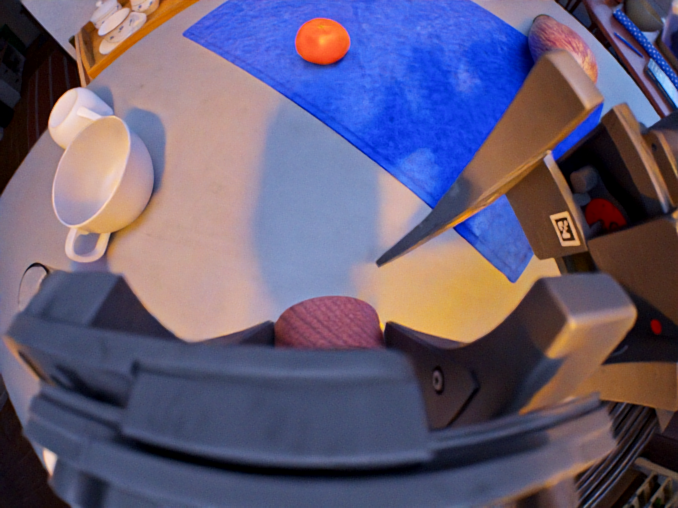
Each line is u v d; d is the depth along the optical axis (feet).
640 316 0.234
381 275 0.988
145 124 1.123
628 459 0.704
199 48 1.188
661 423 0.696
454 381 0.222
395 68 1.106
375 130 1.057
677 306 0.166
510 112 0.272
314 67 1.116
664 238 0.172
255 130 1.088
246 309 0.982
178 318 0.983
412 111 1.068
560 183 0.332
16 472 3.052
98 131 0.875
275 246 1.013
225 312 0.982
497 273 0.976
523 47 1.132
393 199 1.027
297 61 1.125
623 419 0.798
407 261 0.993
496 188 0.327
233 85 1.132
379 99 1.080
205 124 1.104
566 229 0.352
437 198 1.010
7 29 3.769
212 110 1.114
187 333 0.974
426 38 1.136
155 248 1.027
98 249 0.923
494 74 1.098
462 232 0.989
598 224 0.318
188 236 1.029
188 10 1.260
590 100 0.181
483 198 0.341
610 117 0.205
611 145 0.256
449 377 0.232
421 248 0.998
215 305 0.987
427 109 1.069
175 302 0.992
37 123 4.507
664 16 2.063
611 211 0.290
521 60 1.116
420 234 0.415
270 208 1.035
